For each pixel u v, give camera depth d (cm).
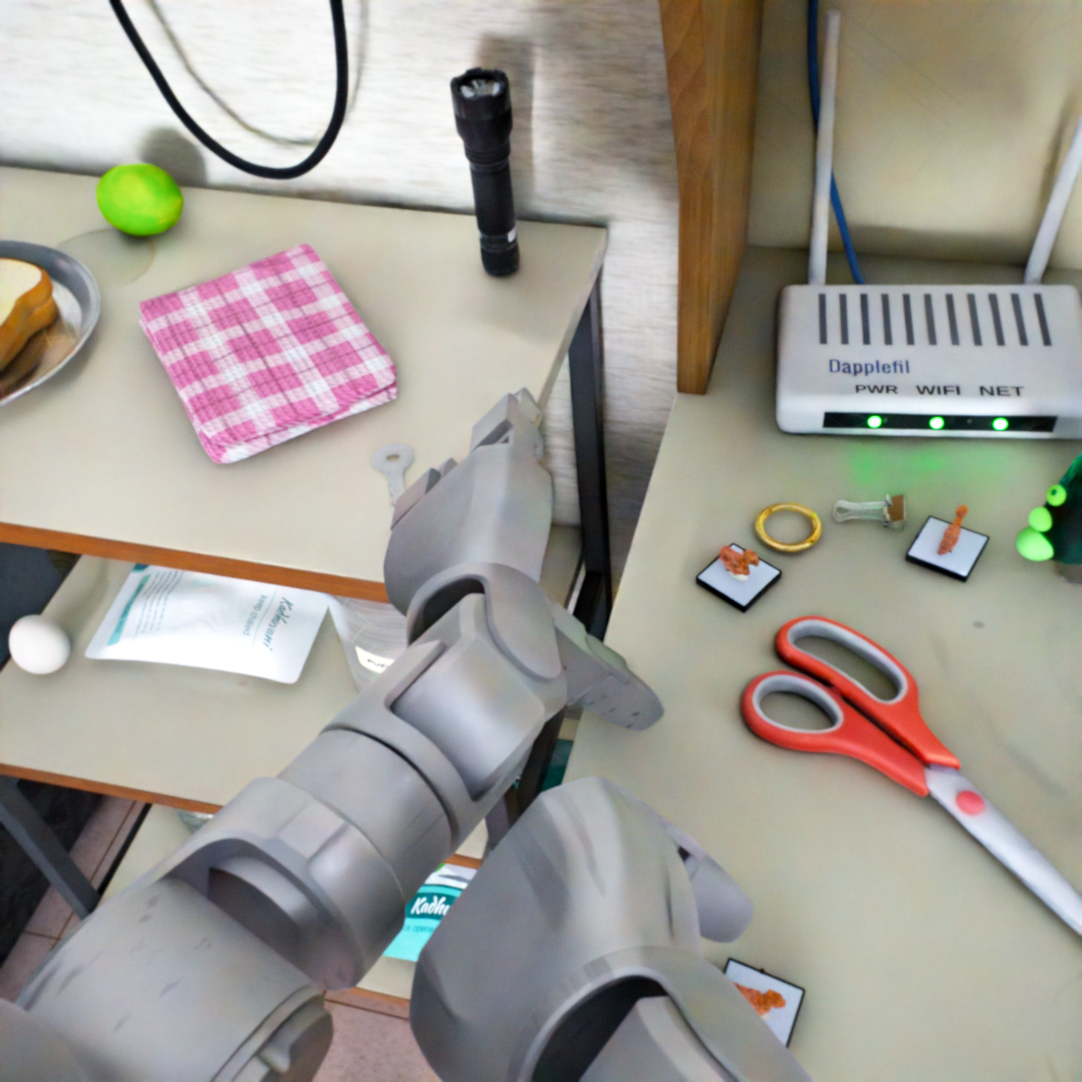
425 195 89.5
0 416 77.3
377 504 69.8
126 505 71.3
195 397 74.0
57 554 139.7
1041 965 50.0
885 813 54.7
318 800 36.7
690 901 32.0
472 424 73.7
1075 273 78.4
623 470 105.4
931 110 73.5
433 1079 123.1
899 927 51.3
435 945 34.8
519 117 82.8
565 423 103.0
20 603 125.0
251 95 87.3
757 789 56.0
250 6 82.3
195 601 102.6
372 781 38.0
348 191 91.1
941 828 54.1
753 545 65.6
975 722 57.5
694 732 58.2
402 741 39.2
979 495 66.8
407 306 81.8
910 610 62.0
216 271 85.9
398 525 57.1
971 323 71.5
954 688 58.8
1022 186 75.6
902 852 53.5
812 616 60.6
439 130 85.2
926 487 67.4
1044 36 69.0
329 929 36.1
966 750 56.5
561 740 131.2
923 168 76.3
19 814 111.0
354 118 86.4
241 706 100.5
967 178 76.0
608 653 55.3
